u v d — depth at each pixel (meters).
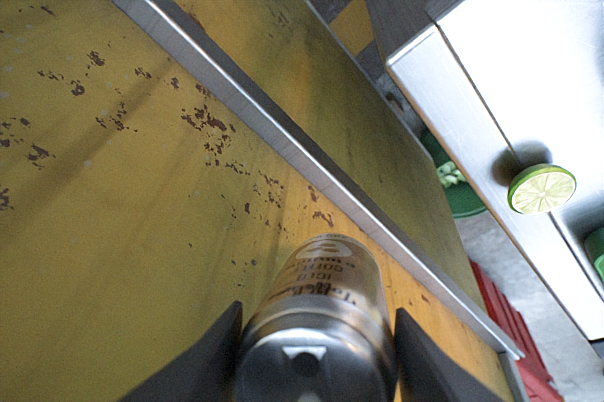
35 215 0.138
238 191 0.246
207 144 0.244
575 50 0.205
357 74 0.752
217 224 0.214
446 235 0.658
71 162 0.160
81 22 0.208
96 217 0.157
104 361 0.132
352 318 0.098
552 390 1.412
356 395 0.095
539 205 0.259
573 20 0.195
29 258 0.130
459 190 1.203
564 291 0.362
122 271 0.154
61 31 0.193
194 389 0.077
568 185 0.245
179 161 0.215
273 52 0.427
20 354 0.115
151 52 0.246
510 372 0.518
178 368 0.082
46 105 0.165
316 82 0.500
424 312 0.398
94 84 0.193
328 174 0.330
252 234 0.235
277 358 0.096
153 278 0.164
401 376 0.108
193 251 0.190
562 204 0.260
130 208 0.173
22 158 0.145
